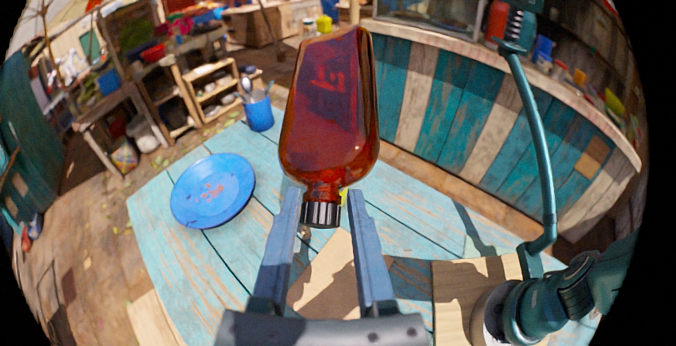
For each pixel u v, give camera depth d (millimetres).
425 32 945
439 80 1076
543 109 705
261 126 648
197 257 378
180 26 2157
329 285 334
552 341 136
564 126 638
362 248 114
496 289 239
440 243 371
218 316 294
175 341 423
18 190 680
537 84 659
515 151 931
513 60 271
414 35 996
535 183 897
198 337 260
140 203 477
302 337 61
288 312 306
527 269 217
